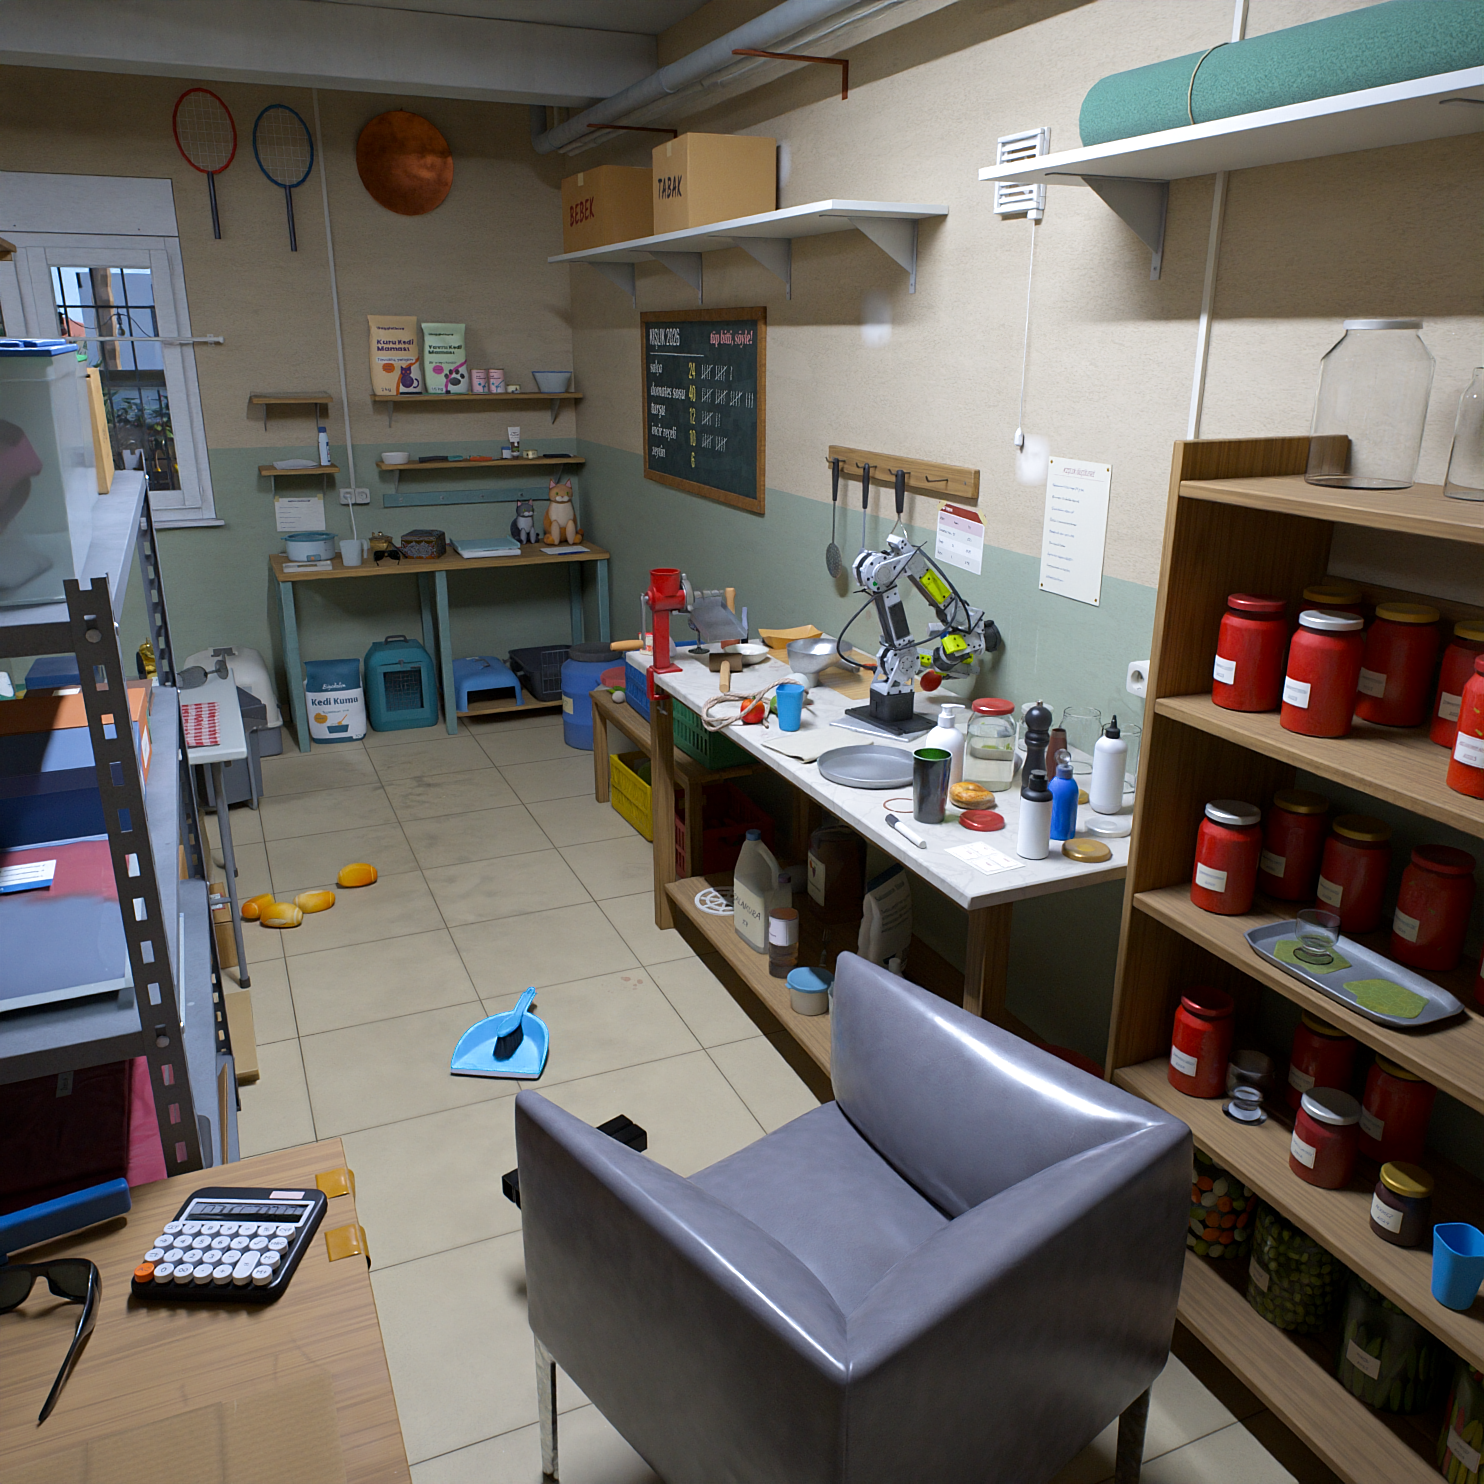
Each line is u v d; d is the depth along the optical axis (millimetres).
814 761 2681
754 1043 3223
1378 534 1993
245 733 4669
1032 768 2414
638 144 4794
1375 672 1858
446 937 3785
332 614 5845
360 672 5978
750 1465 1450
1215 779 2122
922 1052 1960
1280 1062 2253
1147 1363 1764
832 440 3648
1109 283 2490
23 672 5388
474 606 6109
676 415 4763
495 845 4468
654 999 3435
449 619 6078
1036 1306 1497
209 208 5164
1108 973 2772
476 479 5933
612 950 3708
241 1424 1038
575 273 5743
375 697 5674
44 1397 1073
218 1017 3246
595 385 5678
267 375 5436
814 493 3798
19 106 4809
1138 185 2292
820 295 3604
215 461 5452
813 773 2608
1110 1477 2000
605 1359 1698
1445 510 1582
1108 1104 1763
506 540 5826
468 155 5505
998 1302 1441
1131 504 2512
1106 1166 1617
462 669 5827
